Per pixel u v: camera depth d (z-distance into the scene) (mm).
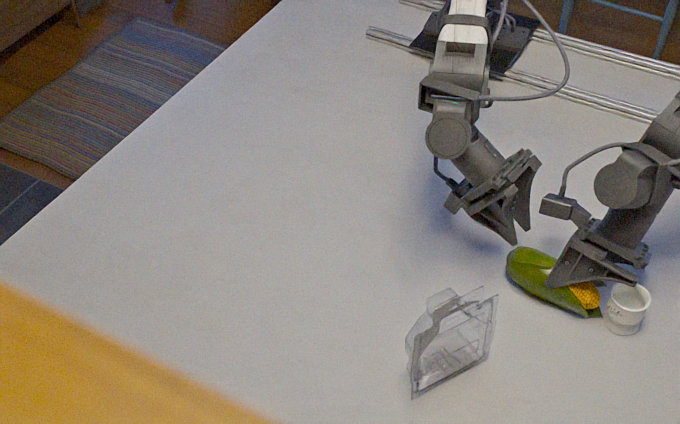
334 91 1488
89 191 1325
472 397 1034
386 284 1167
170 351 1100
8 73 2985
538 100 1448
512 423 1007
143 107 2811
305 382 1058
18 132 2732
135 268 1206
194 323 1131
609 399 1026
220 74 1537
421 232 1236
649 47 2957
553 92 1086
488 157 1050
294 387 1053
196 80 1526
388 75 1516
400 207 1274
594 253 1036
